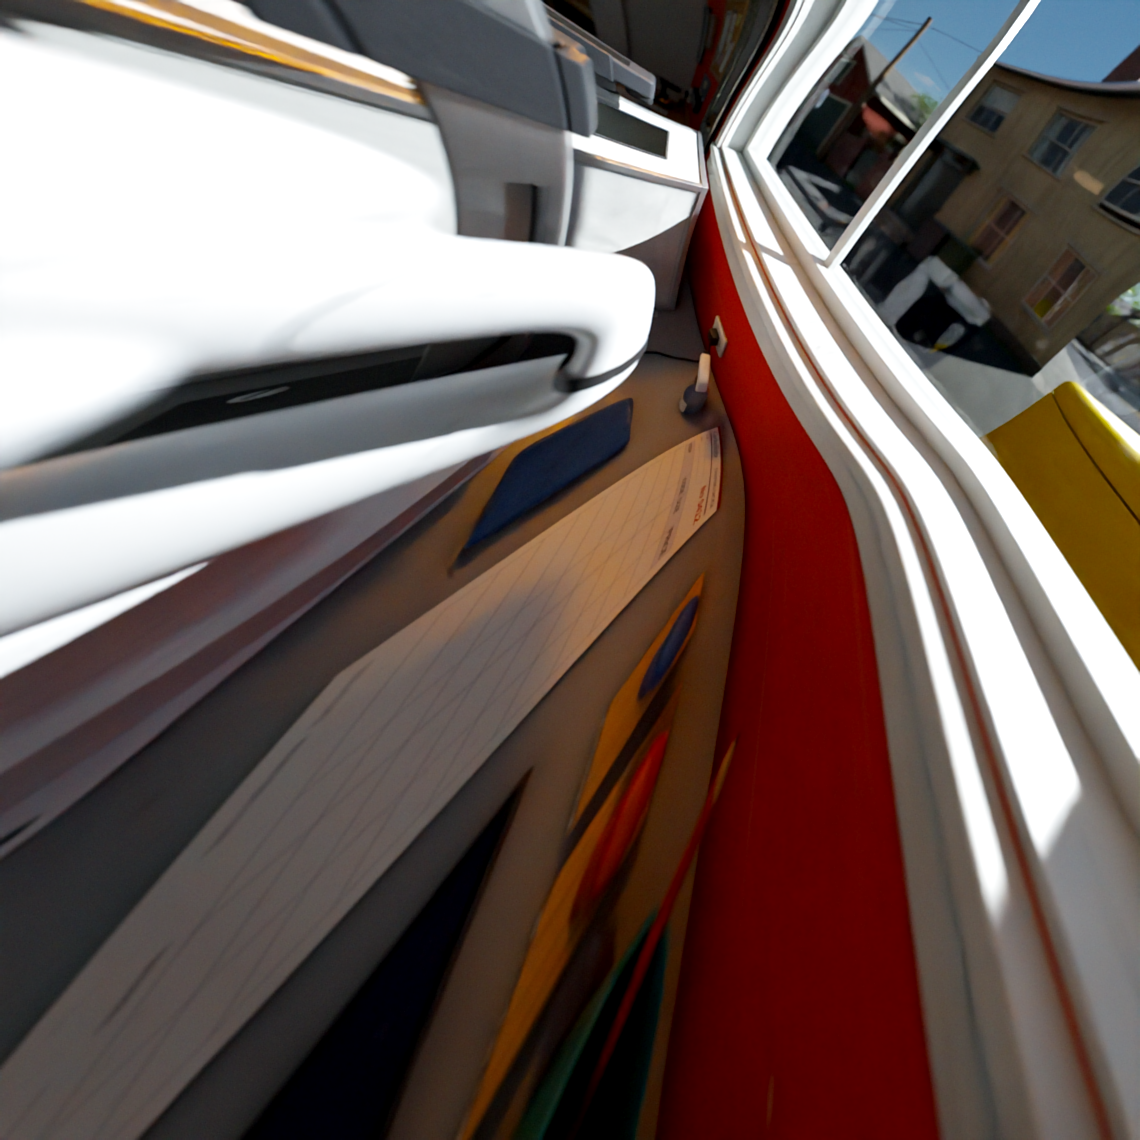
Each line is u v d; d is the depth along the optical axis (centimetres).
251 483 22.9
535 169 28.5
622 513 37.5
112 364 11.0
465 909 30.5
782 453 38.5
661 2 177.0
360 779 31.0
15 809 30.3
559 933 31.0
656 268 53.8
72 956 29.3
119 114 14.0
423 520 35.8
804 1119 25.8
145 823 30.5
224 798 30.8
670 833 33.9
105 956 29.1
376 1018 29.4
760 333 42.0
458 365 40.2
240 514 22.9
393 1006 29.6
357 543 31.5
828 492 30.8
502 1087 30.5
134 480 22.6
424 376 39.7
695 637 36.5
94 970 29.0
